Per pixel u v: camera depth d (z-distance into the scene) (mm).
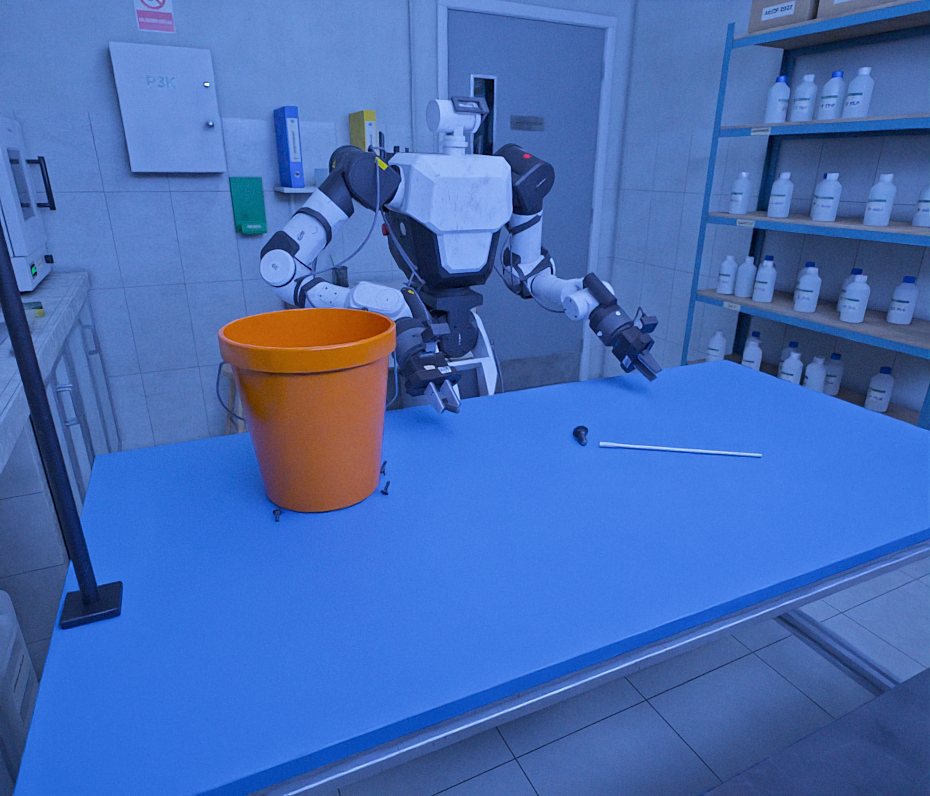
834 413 1379
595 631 720
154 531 907
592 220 3685
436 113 1348
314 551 864
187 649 687
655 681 1696
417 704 620
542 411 1370
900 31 2207
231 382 2918
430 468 1105
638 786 1407
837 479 1083
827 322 2250
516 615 745
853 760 484
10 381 1299
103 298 2709
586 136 3489
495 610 753
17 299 607
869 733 507
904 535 919
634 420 1327
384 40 2858
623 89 3490
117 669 659
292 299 1333
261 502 988
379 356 891
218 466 1104
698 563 847
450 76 3046
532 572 824
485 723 674
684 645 786
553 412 1366
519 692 681
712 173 2601
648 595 782
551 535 908
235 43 2607
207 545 875
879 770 476
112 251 2664
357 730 591
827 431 1283
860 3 2007
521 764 1455
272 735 585
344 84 2846
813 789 461
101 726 592
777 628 1897
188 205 2732
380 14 2814
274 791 592
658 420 1329
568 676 708
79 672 654
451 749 1491
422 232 1405
